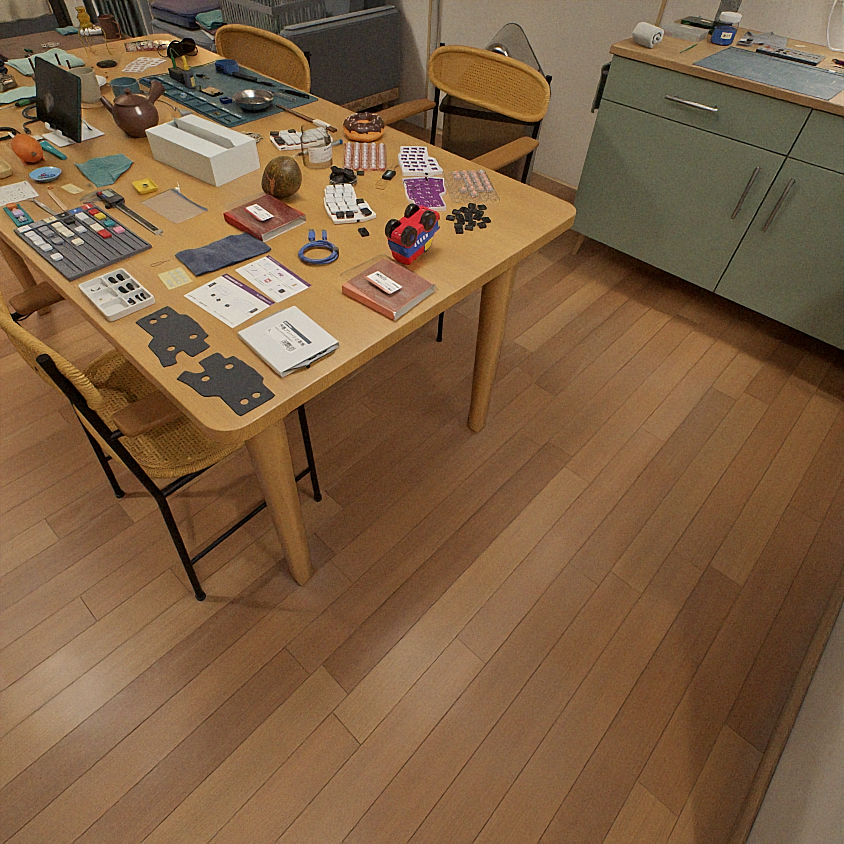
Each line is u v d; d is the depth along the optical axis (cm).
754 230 177.8
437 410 172.2
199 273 93.0
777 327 207.3
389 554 138.5
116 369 119.1
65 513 142.8
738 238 182.4
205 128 119.4
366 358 84.1
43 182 113.1
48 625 123.7
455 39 282.5
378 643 123.8
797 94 151.0
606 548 142.0
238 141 115.5
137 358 79.3
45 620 124.4
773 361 194.0
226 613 127.0
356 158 123.9
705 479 158.1
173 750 108.5
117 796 103.2
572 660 122.9
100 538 138.4
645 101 179.2
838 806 80.9
